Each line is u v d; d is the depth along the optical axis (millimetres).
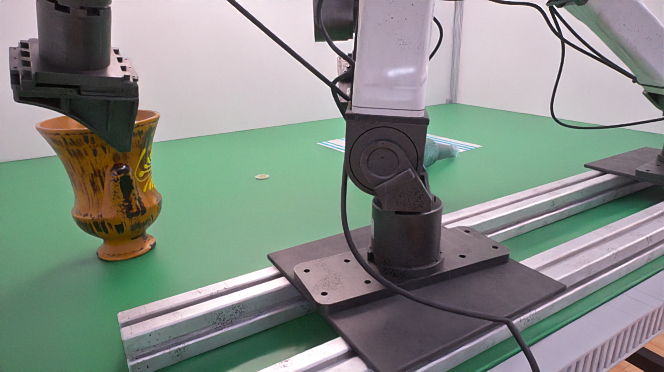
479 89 1533
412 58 314
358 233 474
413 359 288
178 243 566
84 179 477
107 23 378
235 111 1226
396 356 291
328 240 460
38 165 949
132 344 330
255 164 912
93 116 427
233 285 392
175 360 353
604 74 1164
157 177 843
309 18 1263
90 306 436
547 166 844
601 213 622
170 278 483
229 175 843
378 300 353
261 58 1222
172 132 1154
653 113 1082
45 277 492
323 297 342
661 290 441
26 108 976
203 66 1148
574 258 422
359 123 329
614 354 398
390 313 336
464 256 401
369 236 466
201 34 1123
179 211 672
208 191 757
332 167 876
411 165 329
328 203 687
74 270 506
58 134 443
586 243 451
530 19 1316
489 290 363
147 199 518
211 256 530
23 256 543
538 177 782
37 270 508
